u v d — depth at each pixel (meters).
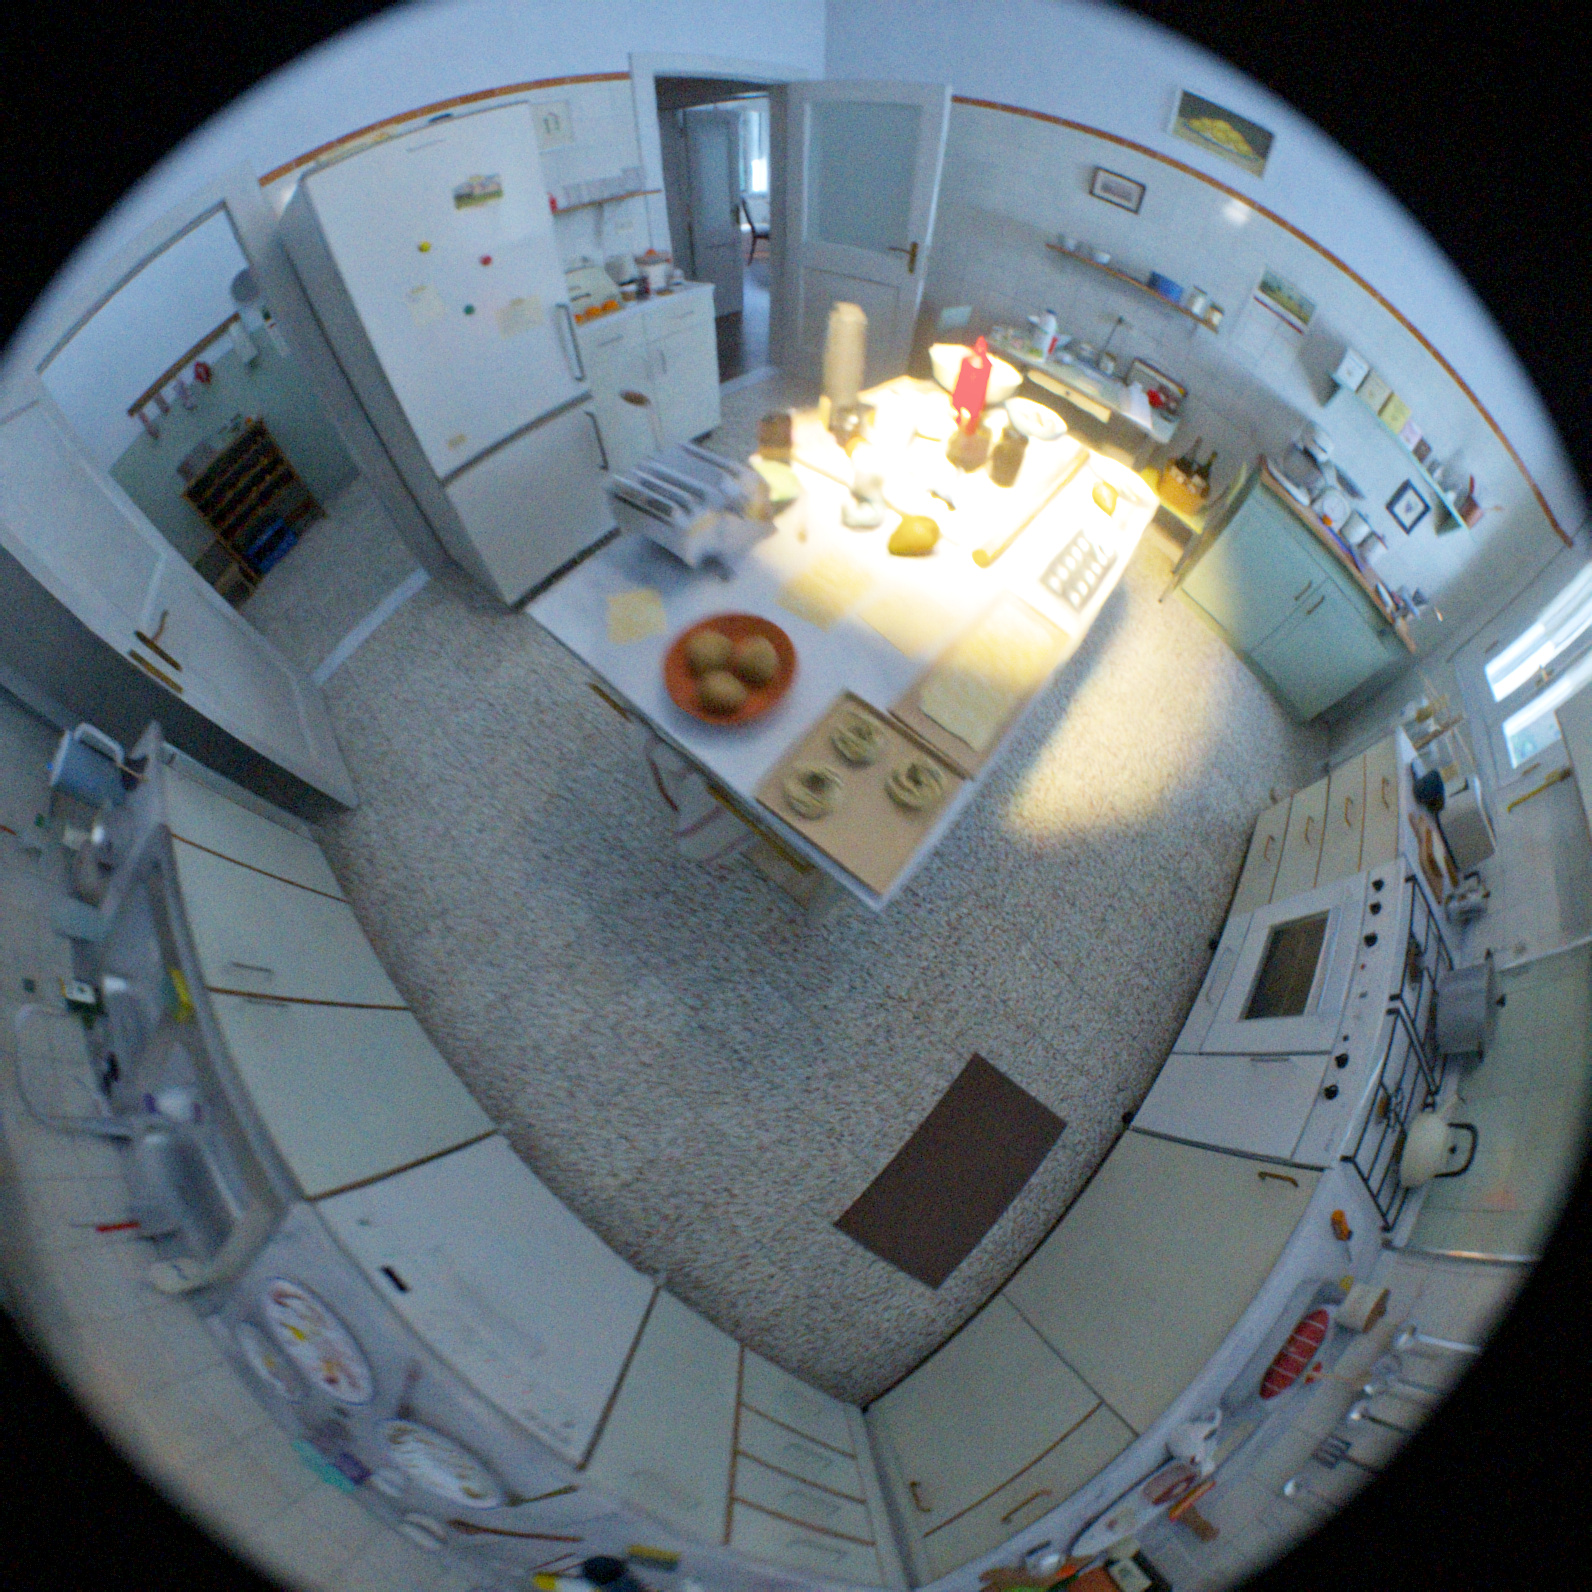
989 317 1.614
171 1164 0.411
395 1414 0.286
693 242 2.204
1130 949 1.362
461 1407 0.317
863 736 0.659
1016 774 1.557
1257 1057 0.783
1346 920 0.695
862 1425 0.754
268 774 1.623
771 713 0.674
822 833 0.618
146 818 0.609
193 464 1.163
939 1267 1.074
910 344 1.850
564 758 1.594
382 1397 0.297
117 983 0.525
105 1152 0.282
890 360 2.003
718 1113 1.256
